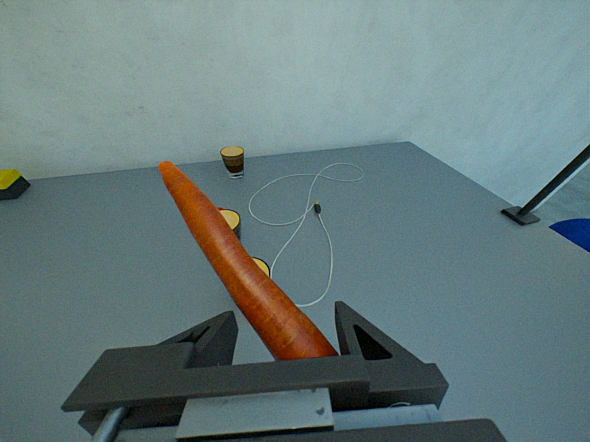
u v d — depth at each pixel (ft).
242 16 1.851
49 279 1.299
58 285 1.273
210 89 2.151
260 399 0.189
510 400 0.953
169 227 1.650
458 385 0.987
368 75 2.458
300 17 1.956
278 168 2.357
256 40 1.985
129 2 1.635
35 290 1.246
